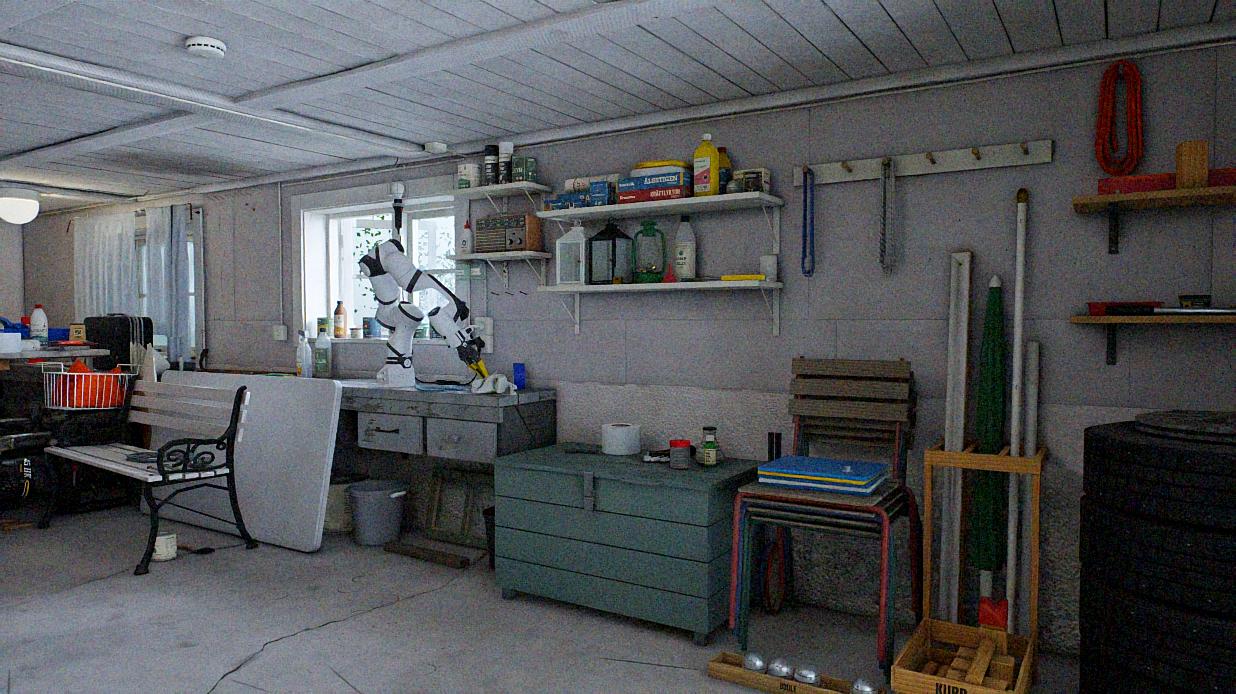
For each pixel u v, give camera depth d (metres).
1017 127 2.586
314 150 3.983
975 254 2.665
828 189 2.921
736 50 2.506
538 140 3.575
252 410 4.064
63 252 6.068
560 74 2.744
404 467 4.163
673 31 2.342
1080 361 2.512
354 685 2.359
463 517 3.841
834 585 2.957
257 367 4.813
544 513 2.944
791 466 2.501
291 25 2.283
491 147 3.624
